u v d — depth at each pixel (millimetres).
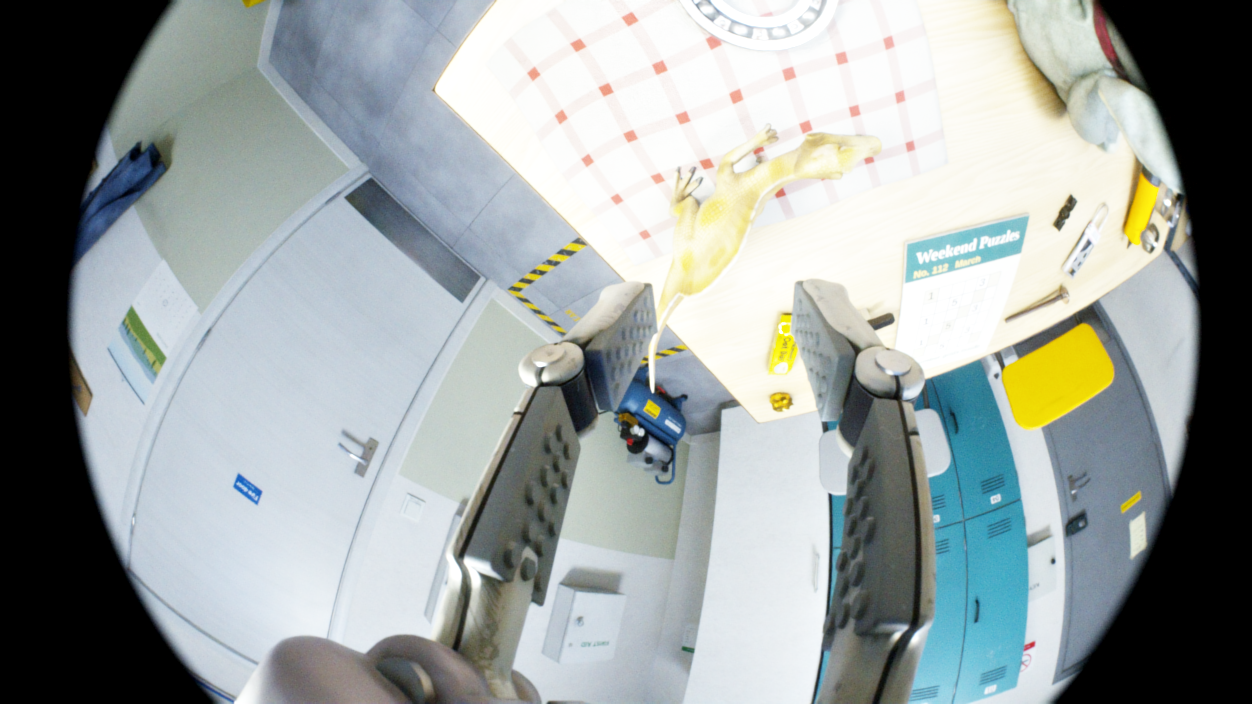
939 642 374
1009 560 371
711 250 187
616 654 1180
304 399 687
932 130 155
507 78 203
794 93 179
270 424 552
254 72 428
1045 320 220
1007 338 274
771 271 311
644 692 1135
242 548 283
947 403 969
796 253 288
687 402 2056
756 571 1128
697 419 2225
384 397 943
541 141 247
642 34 169
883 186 211
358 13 486
